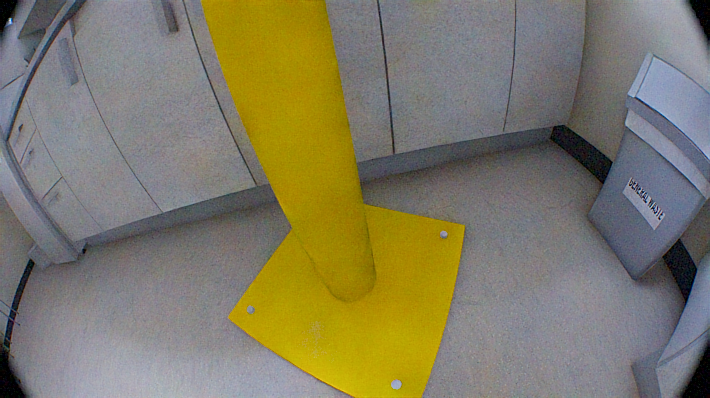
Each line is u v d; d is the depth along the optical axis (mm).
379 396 289
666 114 127
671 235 142
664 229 166
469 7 375
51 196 411
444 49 443
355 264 356
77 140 358
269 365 360
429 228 547
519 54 452
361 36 410
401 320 392
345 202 273
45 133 270
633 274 259
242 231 664
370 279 426
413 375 308
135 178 507
